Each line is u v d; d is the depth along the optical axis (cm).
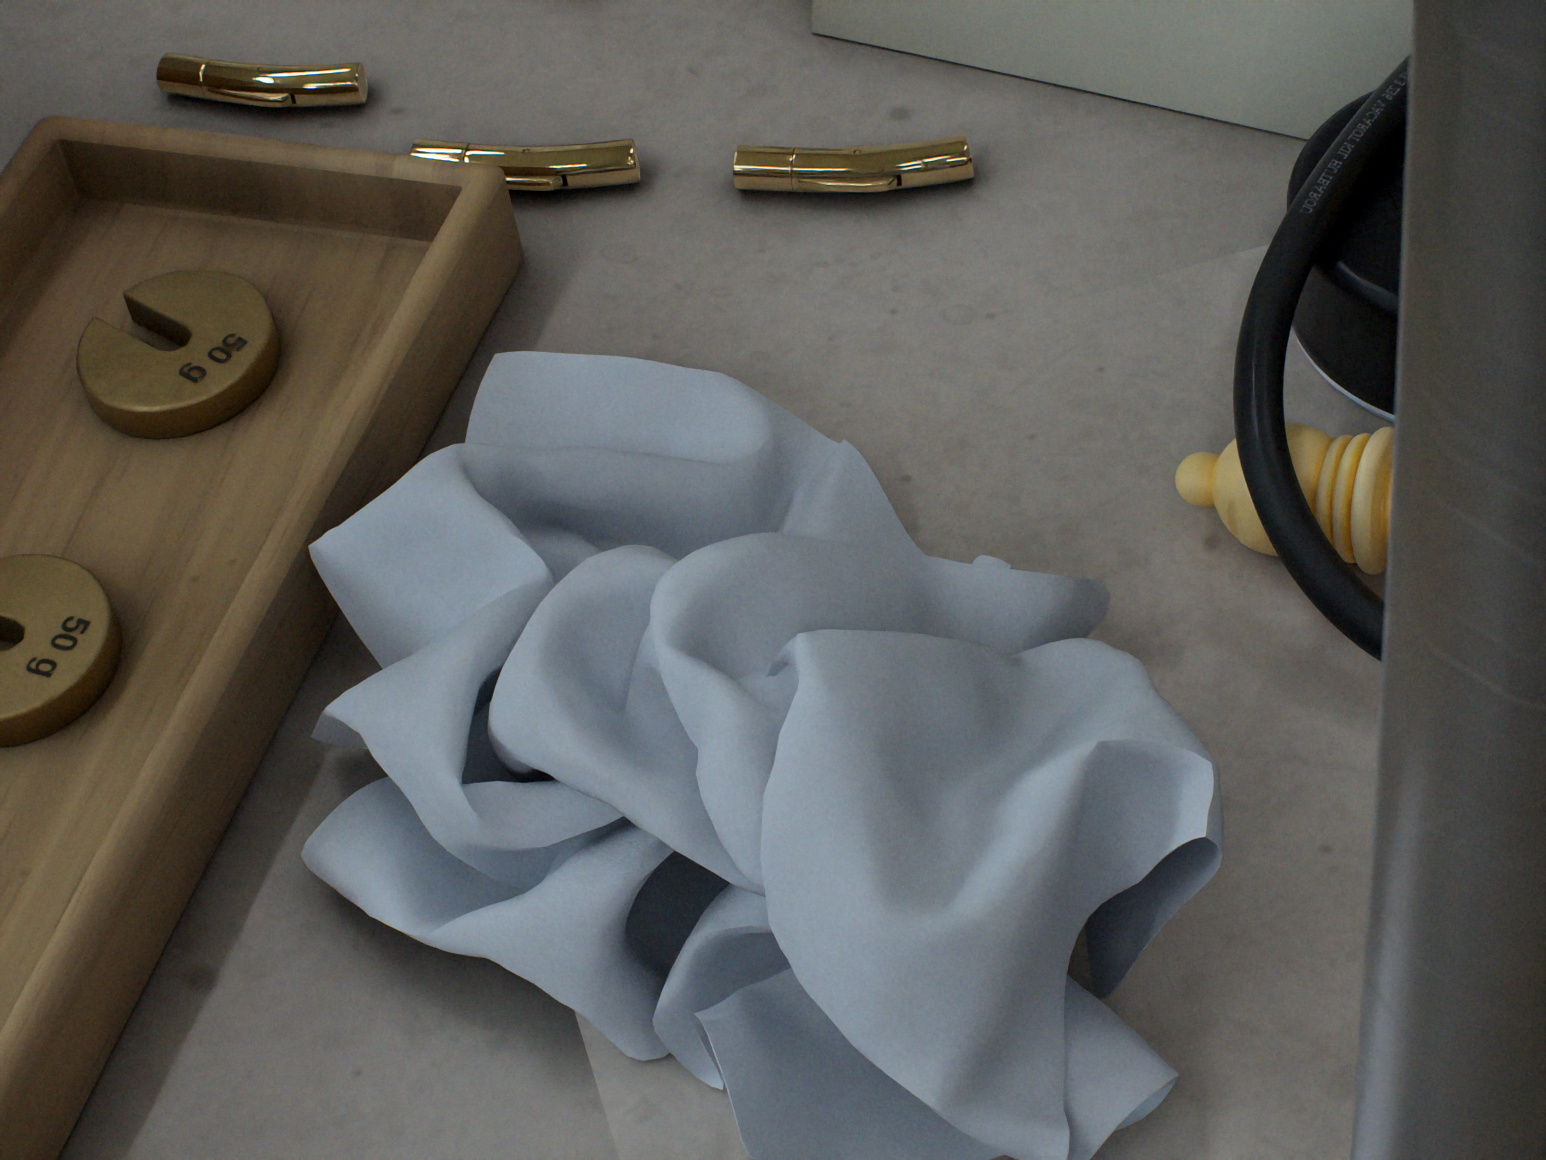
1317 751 43.0
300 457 48.3
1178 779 38.0
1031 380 48.6
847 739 37.5
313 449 48.4
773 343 49.8
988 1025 36.9
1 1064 39.1
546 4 56.6
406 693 41.2
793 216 51.8
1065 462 47.3
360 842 42.4
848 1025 37.2
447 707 40.5
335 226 51.9
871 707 37.8
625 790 39.0
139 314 50.6
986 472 47.3
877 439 48.1
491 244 50.2
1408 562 8.3
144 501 48.1
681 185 52.7
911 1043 36.9
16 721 44.5
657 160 53.2
